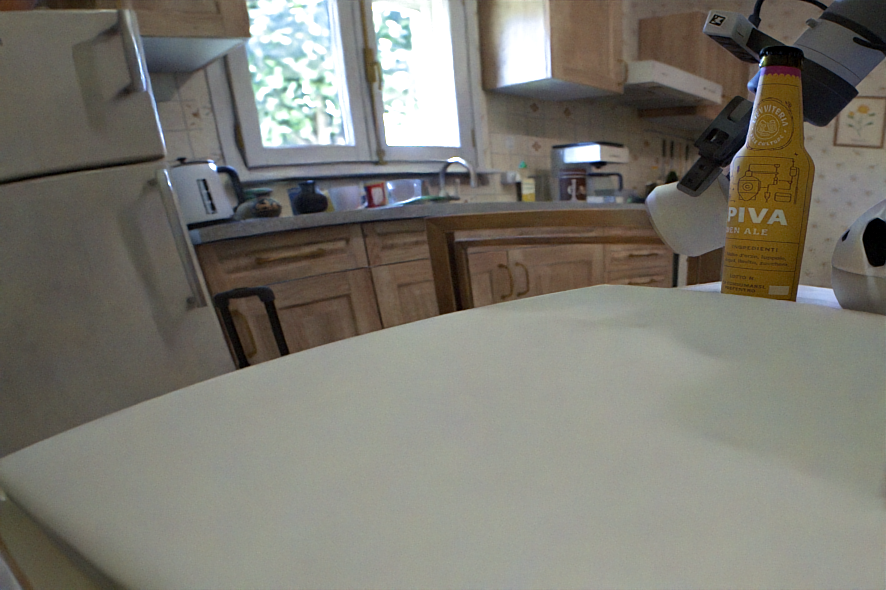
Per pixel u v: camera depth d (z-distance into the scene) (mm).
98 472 131
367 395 168
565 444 132
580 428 140
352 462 126
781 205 304
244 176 1191
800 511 107
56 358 788
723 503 109
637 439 134
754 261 339
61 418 854
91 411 896
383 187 1227
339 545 98
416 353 211
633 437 135
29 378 768
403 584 89
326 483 118
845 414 152
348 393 171
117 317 835
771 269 341
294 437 141
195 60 831
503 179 1906
